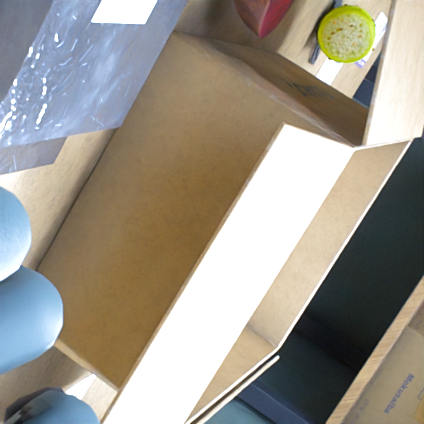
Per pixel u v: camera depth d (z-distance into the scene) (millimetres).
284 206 724
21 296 160
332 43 1134
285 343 2099
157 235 795
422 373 1761
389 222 2170
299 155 702
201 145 780
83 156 774
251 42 970
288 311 1078
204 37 844
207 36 856
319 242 1064
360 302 2199
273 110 763
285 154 690
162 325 705
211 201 781
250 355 1024
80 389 1169
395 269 2174
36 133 600
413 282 2166
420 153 2142
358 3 1251
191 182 784
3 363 159
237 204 685
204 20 828
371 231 2181
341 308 2211
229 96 771
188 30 810
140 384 726
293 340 2141
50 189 756
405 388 1773
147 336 803
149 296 800
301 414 1705
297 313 1076
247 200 690
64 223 815
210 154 779
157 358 722
